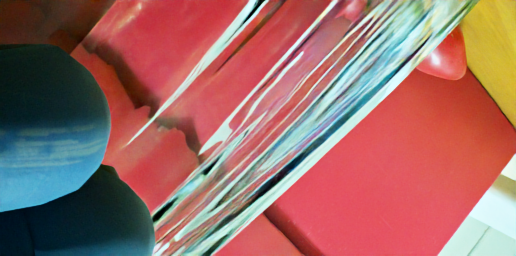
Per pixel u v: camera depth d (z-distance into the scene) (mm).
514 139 588
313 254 545
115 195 142
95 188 141
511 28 502
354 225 552
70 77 127
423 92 553
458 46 518
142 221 143
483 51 539
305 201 535
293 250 532
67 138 126
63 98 126
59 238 138
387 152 551
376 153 548
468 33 534
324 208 541
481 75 563
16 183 125
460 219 583
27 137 124
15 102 124
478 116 573
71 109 126
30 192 127
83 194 140
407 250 571
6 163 124
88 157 128
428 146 562
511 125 585
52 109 125
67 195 140
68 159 127
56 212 139
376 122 544
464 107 568
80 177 129
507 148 587
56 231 138
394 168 556
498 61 537
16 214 138
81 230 139
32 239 138
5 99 124
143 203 145
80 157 127
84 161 128
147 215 145
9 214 138
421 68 523
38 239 137
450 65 520
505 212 702
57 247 138
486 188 587
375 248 562
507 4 487
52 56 129
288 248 530
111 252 140
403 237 568
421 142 560
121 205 141
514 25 498
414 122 555
